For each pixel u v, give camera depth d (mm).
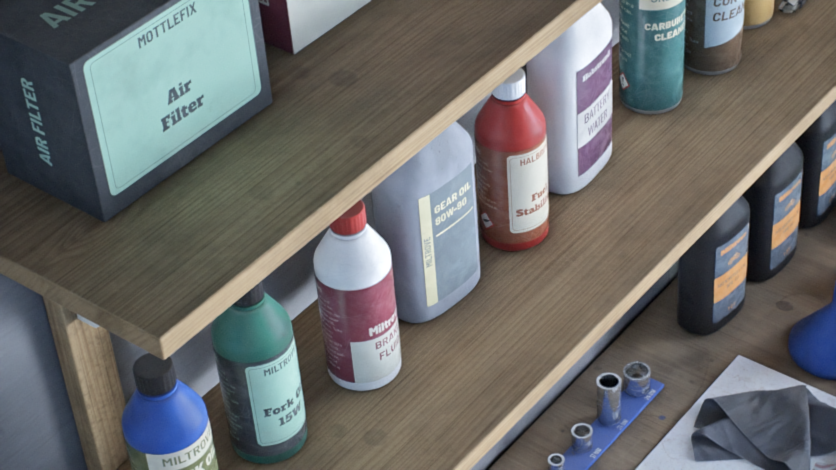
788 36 2022
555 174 1812
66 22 1213
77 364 1487
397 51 1397
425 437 1583
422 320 1691
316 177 1282
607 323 1694
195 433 1423
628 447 2219
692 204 1806
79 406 1523
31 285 1230
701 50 1955
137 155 1257
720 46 1949
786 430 2206
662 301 2418
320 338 1688
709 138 1888
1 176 1305
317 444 1584
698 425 2234
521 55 1397
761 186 2333
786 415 2221
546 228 1772
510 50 1389
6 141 1282
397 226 1622
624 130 1907
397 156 1308
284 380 1519
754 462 2181
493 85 1379
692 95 1948
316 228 1258
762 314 2387
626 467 2194
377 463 1563
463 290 1711
